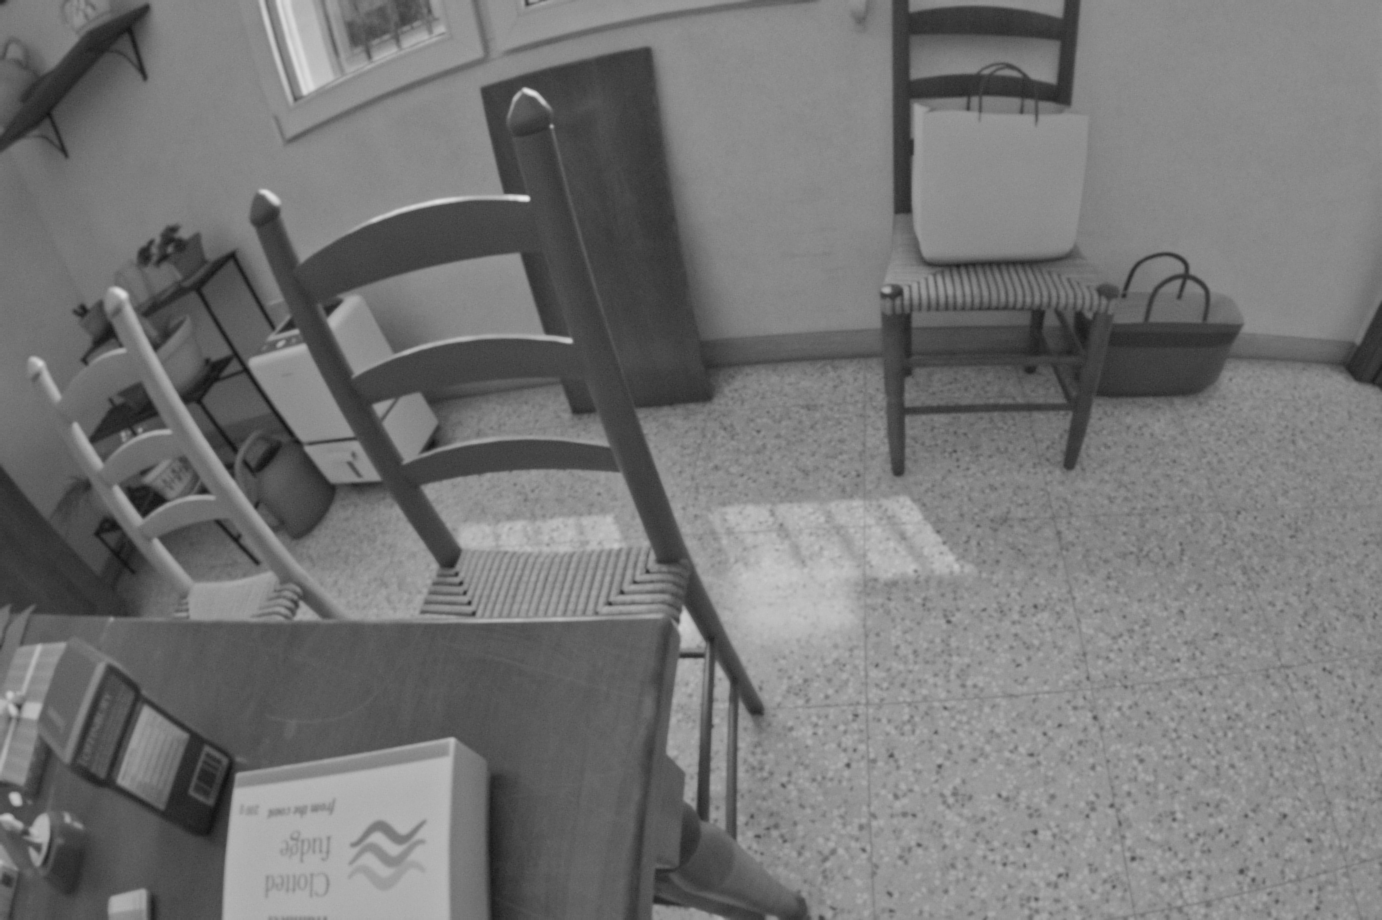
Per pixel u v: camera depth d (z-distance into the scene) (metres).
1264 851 0.943
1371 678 1.140
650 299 1.357
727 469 1.429
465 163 1.090
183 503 0.539
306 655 0.290
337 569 1.214
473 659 0.301
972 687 1.125
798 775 1.016
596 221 1.208
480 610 0.662
